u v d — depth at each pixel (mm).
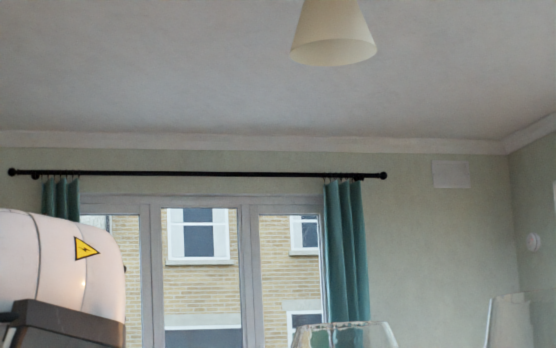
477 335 6217
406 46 4647
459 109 5716
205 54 4631
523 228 6314
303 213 6186
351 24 3709
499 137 6386
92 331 637
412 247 6229
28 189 5730
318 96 5353
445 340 6159
